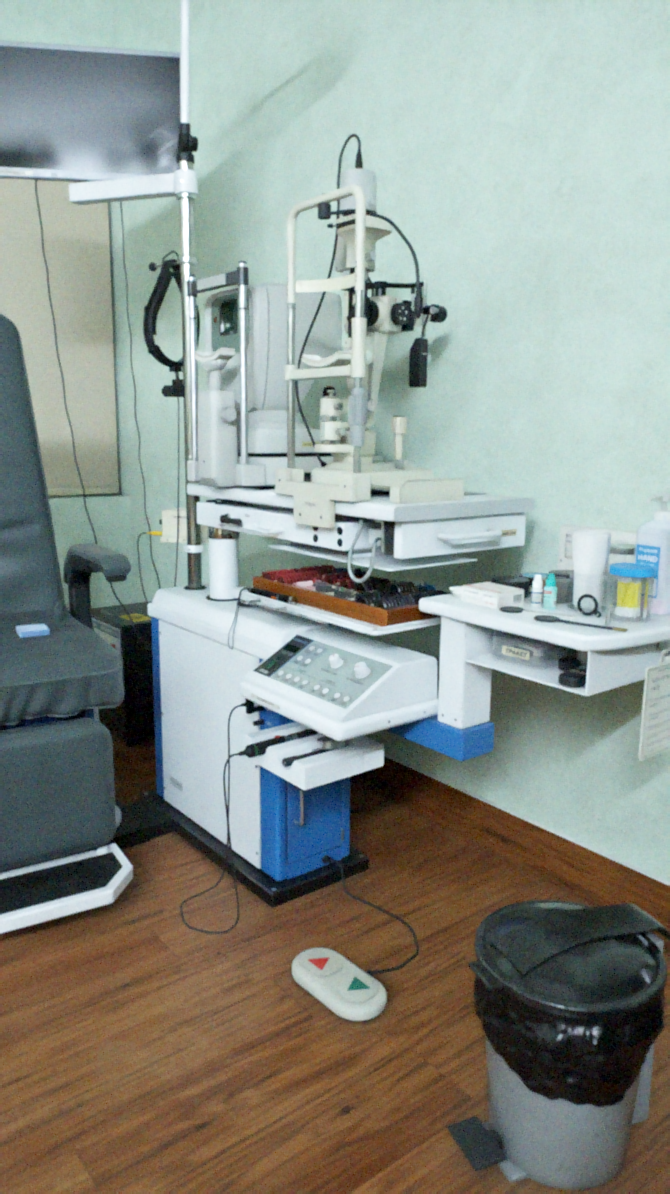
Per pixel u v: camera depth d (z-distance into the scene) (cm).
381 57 215.8
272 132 254.7
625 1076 113.4
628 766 181.3
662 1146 126.2
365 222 154.4
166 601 221.8
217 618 202.0
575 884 194.0
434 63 202.3
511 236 190.2
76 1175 120.4
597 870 188.7
